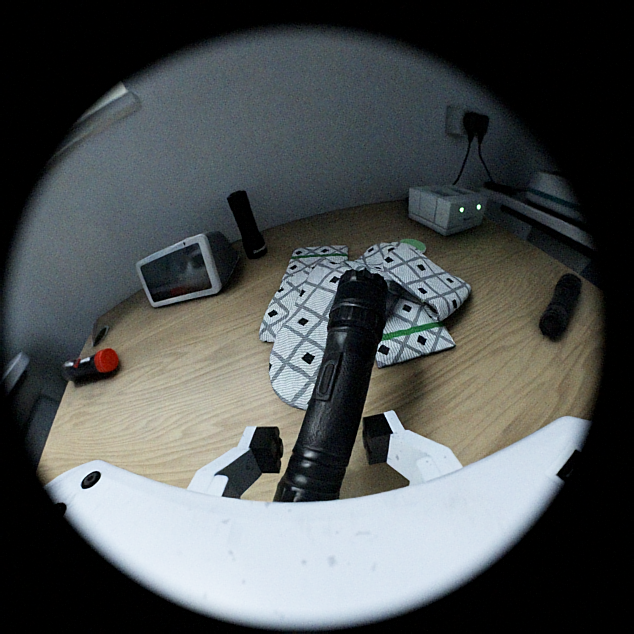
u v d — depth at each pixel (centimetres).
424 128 26.9
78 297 30.2
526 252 20.5
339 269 20.3
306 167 31.2
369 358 9.2
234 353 19.1
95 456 12.9
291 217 38.5
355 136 27.8
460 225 25.5
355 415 8.0
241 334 20.5
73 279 27.1
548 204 20.9
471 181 38.5
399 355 15.2
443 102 22.1
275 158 28.5
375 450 6.9
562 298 11.1
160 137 18.9
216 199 31.0
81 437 14.5
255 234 27.5
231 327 21.4
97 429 15.2
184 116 18.0
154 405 16.6
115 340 25.9
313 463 6.9
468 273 19.9
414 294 16.1
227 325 21.7
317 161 30.7
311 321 18.3
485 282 18.4
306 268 24.9
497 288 17.4
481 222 26.9
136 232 28.6
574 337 10.5
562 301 10.9
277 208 36.2
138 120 15.5
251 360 18.2
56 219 18.4
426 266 18.3
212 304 24.8
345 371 8.7
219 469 5.7
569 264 26.2
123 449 13.5
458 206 22.0
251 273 27.4
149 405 16.7
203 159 24.6
